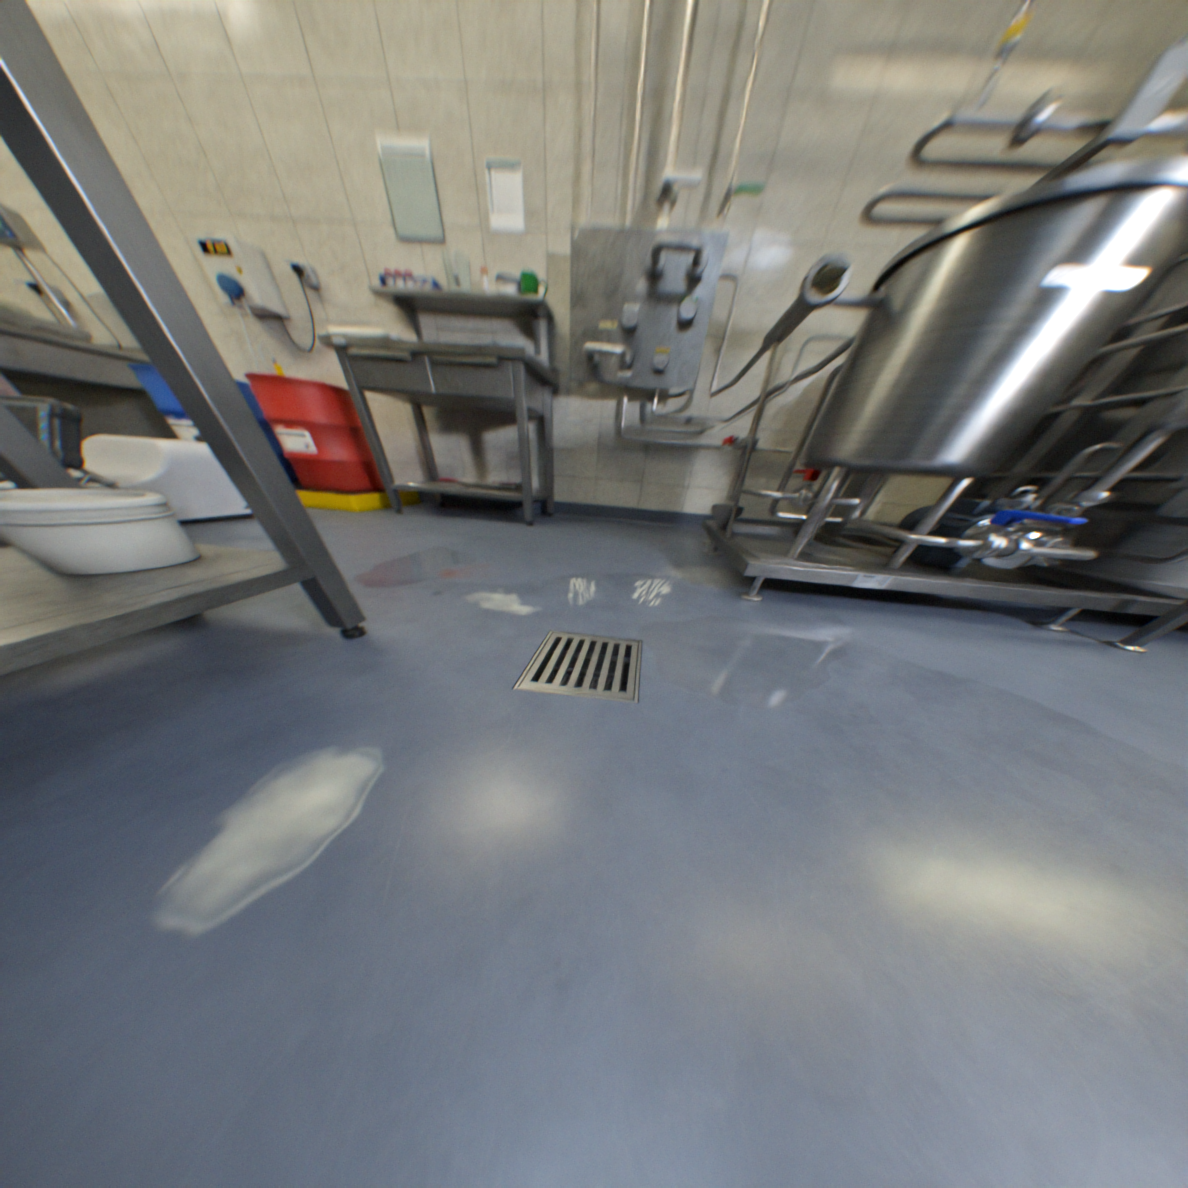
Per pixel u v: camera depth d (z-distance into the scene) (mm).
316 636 556
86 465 1111
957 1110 175
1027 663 668
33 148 224
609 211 1231
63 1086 162
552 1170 152
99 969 197
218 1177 145
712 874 270
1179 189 404
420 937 221
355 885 245
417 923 228
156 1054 172
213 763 326
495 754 362
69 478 433
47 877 235
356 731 377
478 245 1325
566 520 1909
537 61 1043
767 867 278
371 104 1130
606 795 327
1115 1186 159
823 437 745
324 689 437
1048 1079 187
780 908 252
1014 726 477
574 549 1269
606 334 1339
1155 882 291
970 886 276
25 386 1889
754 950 228
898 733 444
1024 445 966
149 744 341
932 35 950
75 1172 143
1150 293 762
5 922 212
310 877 247
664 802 325
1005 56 551
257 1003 190
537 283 1310
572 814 307
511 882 254
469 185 1225
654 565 1143
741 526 1493
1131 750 449
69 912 219
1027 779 388
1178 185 402
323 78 1106
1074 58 950
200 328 307
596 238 1169
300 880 245
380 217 1303
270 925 221
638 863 273
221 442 348
